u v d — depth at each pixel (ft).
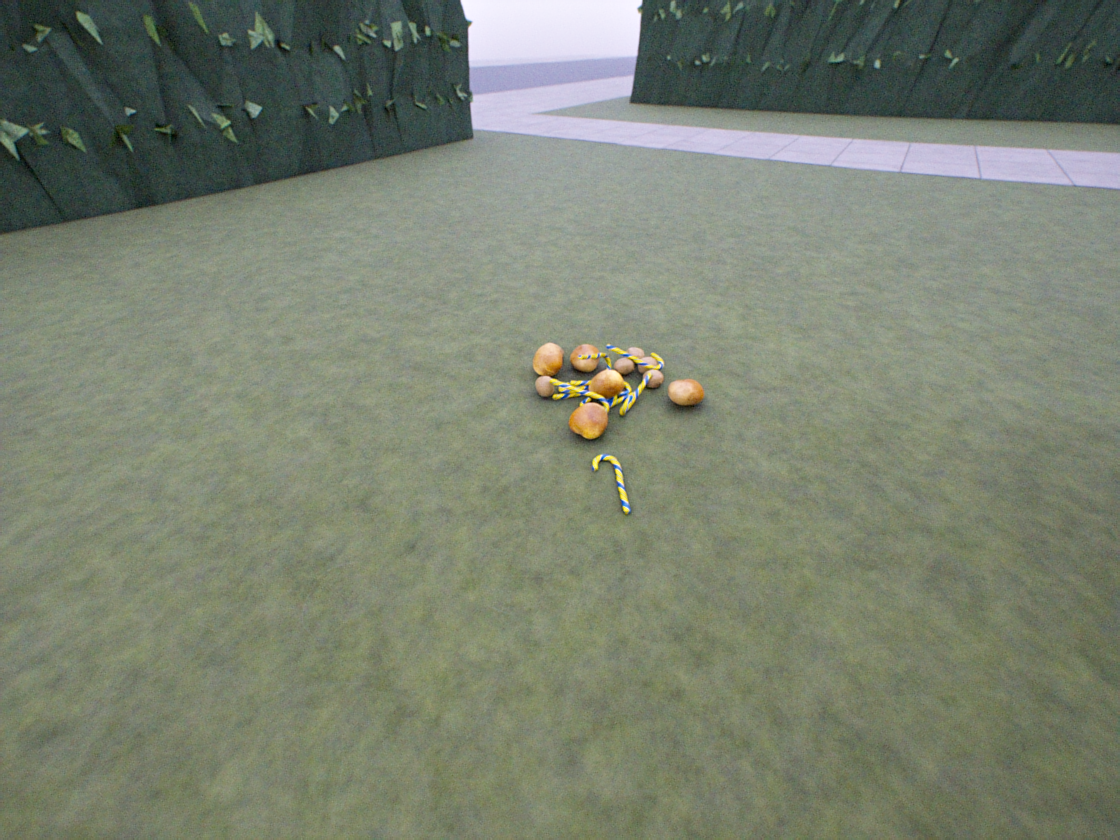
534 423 3.360
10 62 6.170
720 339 4.278
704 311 4.713
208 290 5.168
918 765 1.787
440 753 1.813
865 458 3.069
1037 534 2.604
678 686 1.997
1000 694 1.979
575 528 2.646
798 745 1.831
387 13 9.911
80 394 3.658
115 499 2.824
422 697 1.968
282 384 3.753
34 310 4.776
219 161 8.245
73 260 5.844
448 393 3.645
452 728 1.879
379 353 4.112
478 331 4.406
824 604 2.282
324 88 9.286
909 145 11.625
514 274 5.457
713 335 4.335
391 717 1.910
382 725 1.888
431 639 2.158
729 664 2.066
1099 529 2.633
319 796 1.716
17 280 5.353
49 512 2.753
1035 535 2.599
